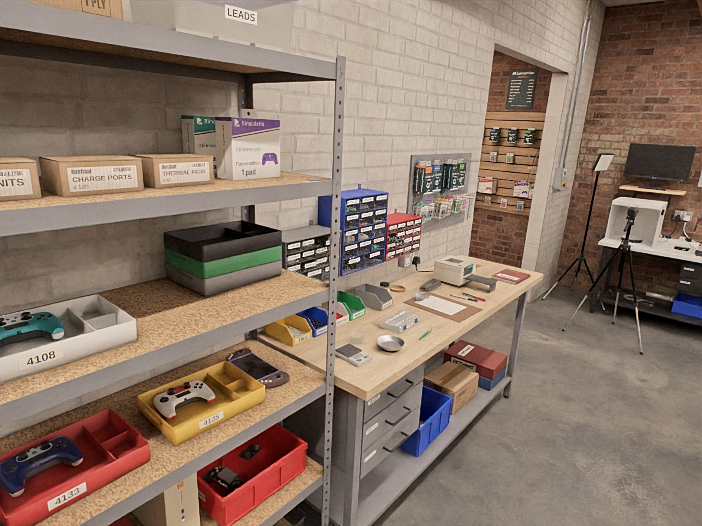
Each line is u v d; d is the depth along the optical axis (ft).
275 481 5.009
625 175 15.013
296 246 5.521
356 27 6.193
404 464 7.148
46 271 3.923
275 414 4.441
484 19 8.876
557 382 10.764
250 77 4.954
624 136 15.301
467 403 8.821
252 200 3.649
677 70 14.060
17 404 2.653
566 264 17.314
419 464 7.163
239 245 4.451
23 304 3.849
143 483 3.499
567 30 12.624
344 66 4.103
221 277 4.368
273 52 3.492
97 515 3.205
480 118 9.673
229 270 4.424
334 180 4.337
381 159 7.291
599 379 10.981
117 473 3.500
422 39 7.438
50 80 3.645
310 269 5.774
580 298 16.392
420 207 8.265
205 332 3.578
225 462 5.432
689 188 14.434
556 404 9.885
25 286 3.831
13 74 3.455
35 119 3.628
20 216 2.461
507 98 17.512
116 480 3.517
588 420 9.378
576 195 16.623
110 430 4.036
